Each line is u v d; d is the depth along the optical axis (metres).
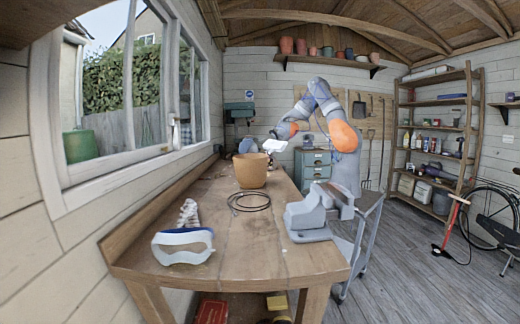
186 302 0.748
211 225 0.550
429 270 1.036
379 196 0.985
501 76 0.846
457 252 1.105
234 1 1.234
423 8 1.122
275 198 0.768
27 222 0.152
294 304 1.012
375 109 2.276
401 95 2.264
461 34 1.079
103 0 0.118
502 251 0.839
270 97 2.217
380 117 2.303
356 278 1.168
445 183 1.579
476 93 1.188
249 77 2.153
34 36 0.112
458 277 0.850
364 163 2.454
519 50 0.579
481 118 1.153
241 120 2.260
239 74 2.139
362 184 2.521
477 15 0.628
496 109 0.977
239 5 1.265
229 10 1.301
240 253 0.418
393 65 2.164
